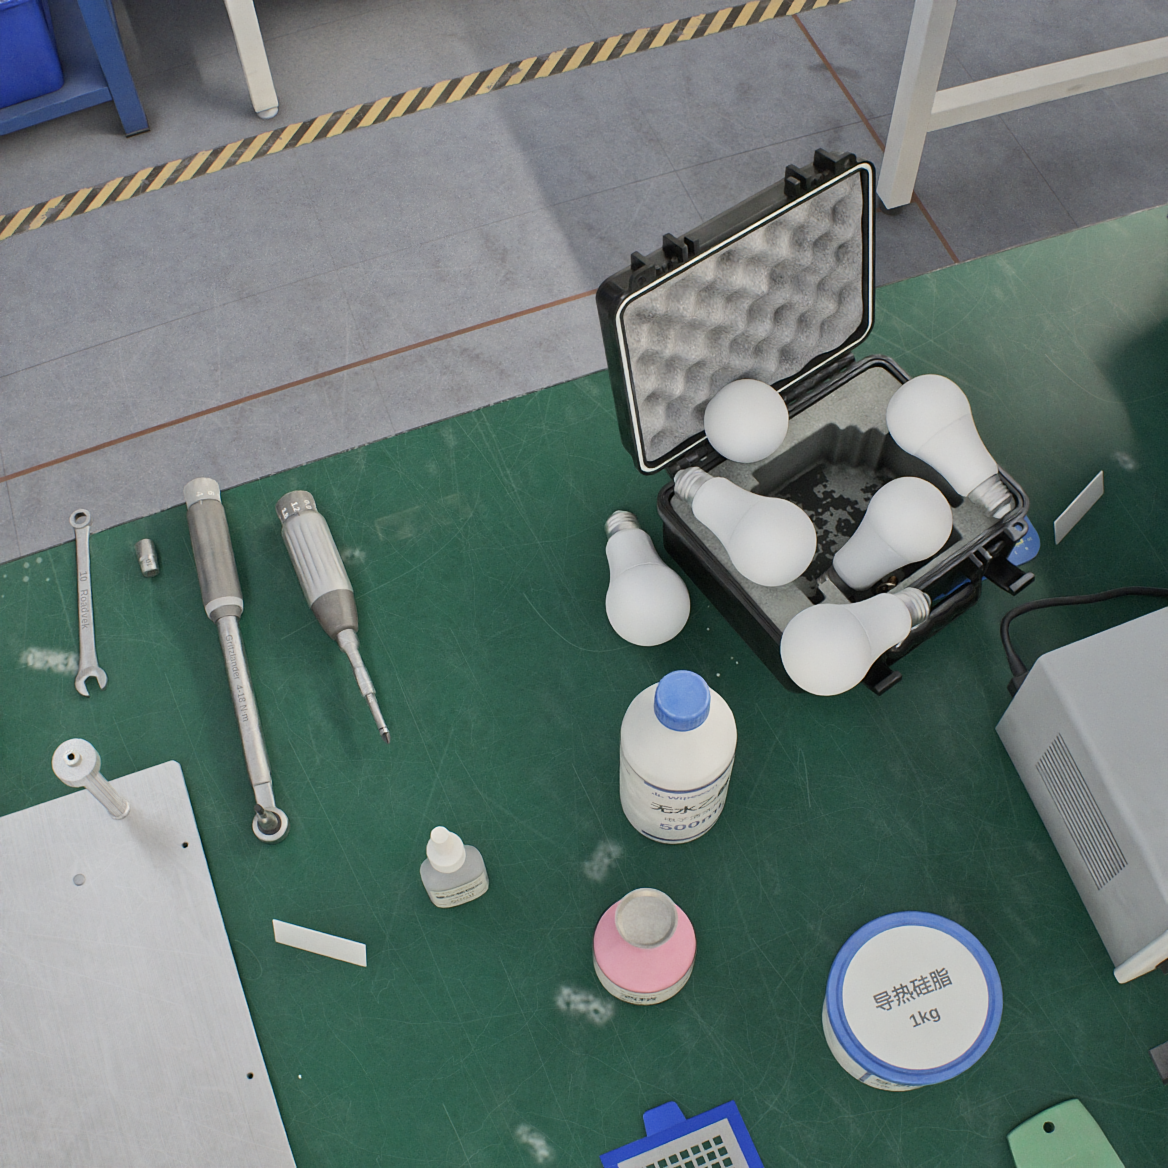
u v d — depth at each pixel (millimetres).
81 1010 956
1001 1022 956
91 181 2372
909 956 905
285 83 2466
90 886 997
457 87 2451
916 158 2198
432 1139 927
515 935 990
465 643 1091
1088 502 1131
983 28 2514
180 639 1095
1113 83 2198
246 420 2143
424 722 1062
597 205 2323
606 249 2280
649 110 2420
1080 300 1232
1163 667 922
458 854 924
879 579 1058
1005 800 1029
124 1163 909
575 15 2532
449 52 2492
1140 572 1111
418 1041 957
